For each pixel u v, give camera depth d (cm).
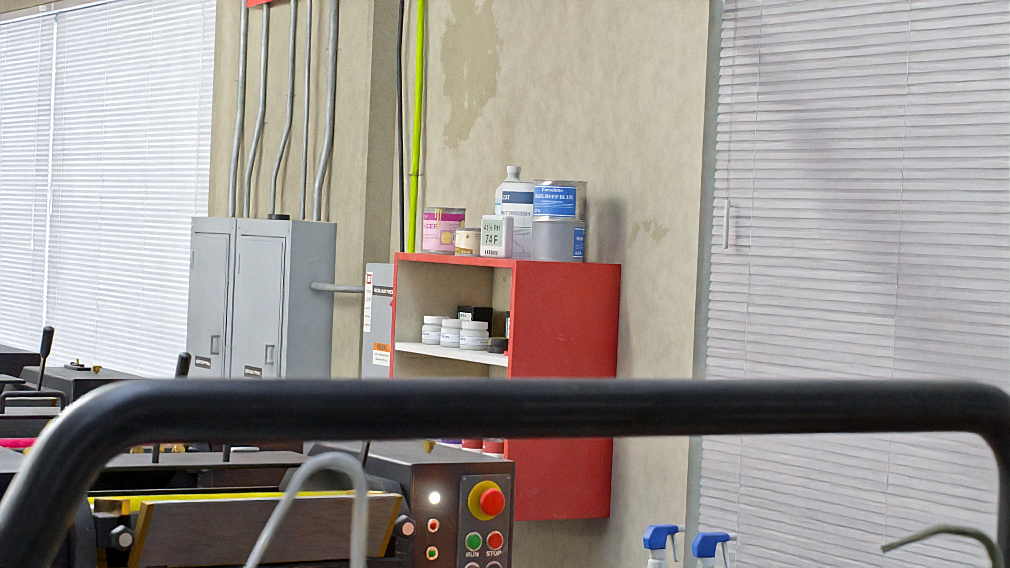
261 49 669.1
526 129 551.5
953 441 414.5
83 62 859.8
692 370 485.3
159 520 271.7
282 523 281.3
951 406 145.1
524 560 546.9
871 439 435.6
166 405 115.7
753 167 471.5
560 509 505.4
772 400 137.3
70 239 866.8
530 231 519.7
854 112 442.2
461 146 581.1
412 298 550.4
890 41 432.9
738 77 477.5
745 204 473.8
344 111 621.9
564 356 504.0
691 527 487.1
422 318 552.1
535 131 547.6
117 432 114.3
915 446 424.0
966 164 412.7
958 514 412.2
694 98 487.1
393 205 615.1
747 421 136.4
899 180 430.1
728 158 479.6
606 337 509.9
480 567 306.8
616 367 511.8
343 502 284.0
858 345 439.7
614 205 514.8
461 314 554.4
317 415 120.4
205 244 671.0
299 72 649.6
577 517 508.0
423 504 302.0
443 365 556.0
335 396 121.2
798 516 455.5
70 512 113.5
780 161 463.8
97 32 845.0
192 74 757.6
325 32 634.4
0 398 365.2
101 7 842.2
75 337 858.8
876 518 433.0
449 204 586.2
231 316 653.1
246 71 684.6
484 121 570.5
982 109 409.2
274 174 652.9
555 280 501.8
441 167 590.7
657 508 495.8
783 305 460.9
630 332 507.4
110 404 114.5
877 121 435.9
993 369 405.6
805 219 455.9
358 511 115.7
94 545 274.9
